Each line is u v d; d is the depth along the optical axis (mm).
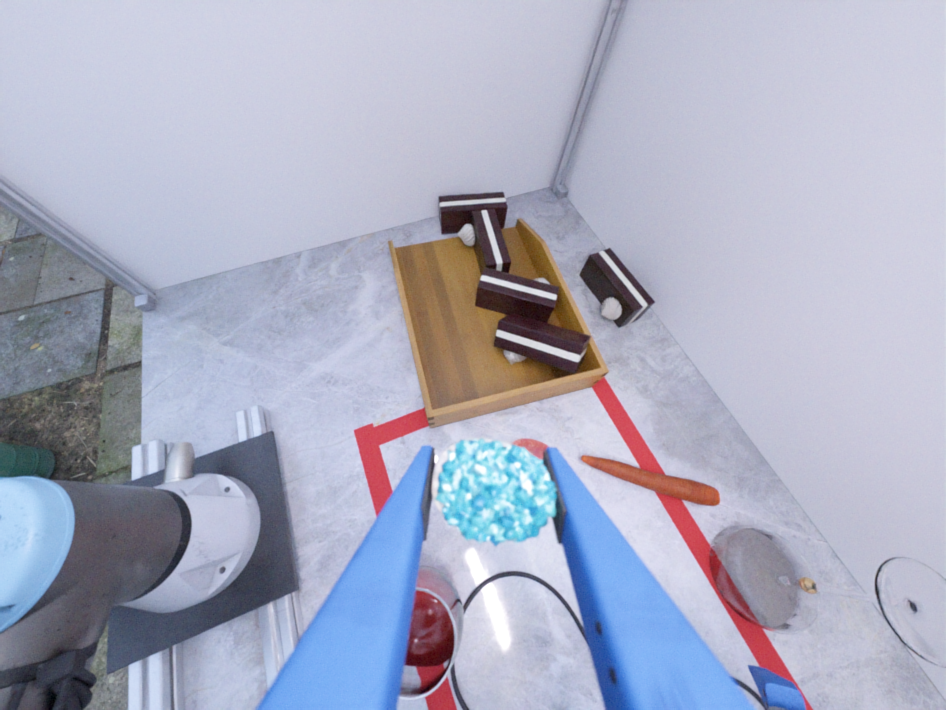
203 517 310
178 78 344
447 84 446
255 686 337
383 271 574
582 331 468
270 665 322
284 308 535
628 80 460
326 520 405
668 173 450
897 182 267
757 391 433
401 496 99
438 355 502
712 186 402
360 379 486
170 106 360
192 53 332
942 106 236
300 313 532
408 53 400
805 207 326
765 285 383
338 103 417
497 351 508
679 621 67
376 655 62
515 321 465
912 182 260
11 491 193
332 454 439
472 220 567
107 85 329
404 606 73
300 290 551
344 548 393
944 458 292
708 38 356
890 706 345
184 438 442
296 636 339
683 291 488
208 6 310
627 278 518
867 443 341
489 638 361
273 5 325
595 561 79
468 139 525
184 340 505
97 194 402
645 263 538
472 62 434
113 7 290
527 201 662
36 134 339
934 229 257
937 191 250
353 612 69
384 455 441
